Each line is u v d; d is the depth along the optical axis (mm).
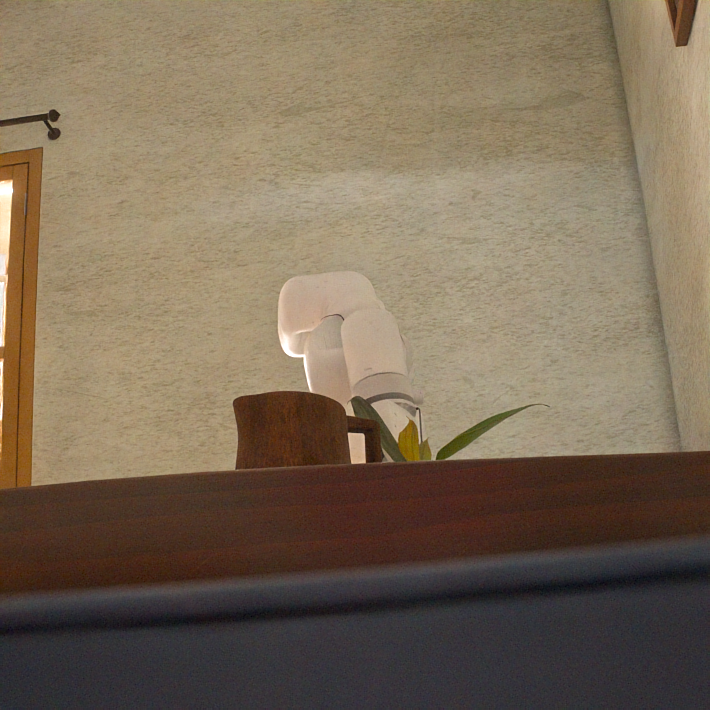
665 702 142
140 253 3366
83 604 154
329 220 3328
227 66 3536
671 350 3004
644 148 3089
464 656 146
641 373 3078
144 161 3463
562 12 3460
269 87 3493
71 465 3184
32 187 3485
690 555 147
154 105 3522
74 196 3454
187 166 3440
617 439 3029
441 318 3194
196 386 3215
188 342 3259
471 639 147
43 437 3220
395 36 3500
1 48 3666
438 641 147
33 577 1045
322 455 1237
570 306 3161
